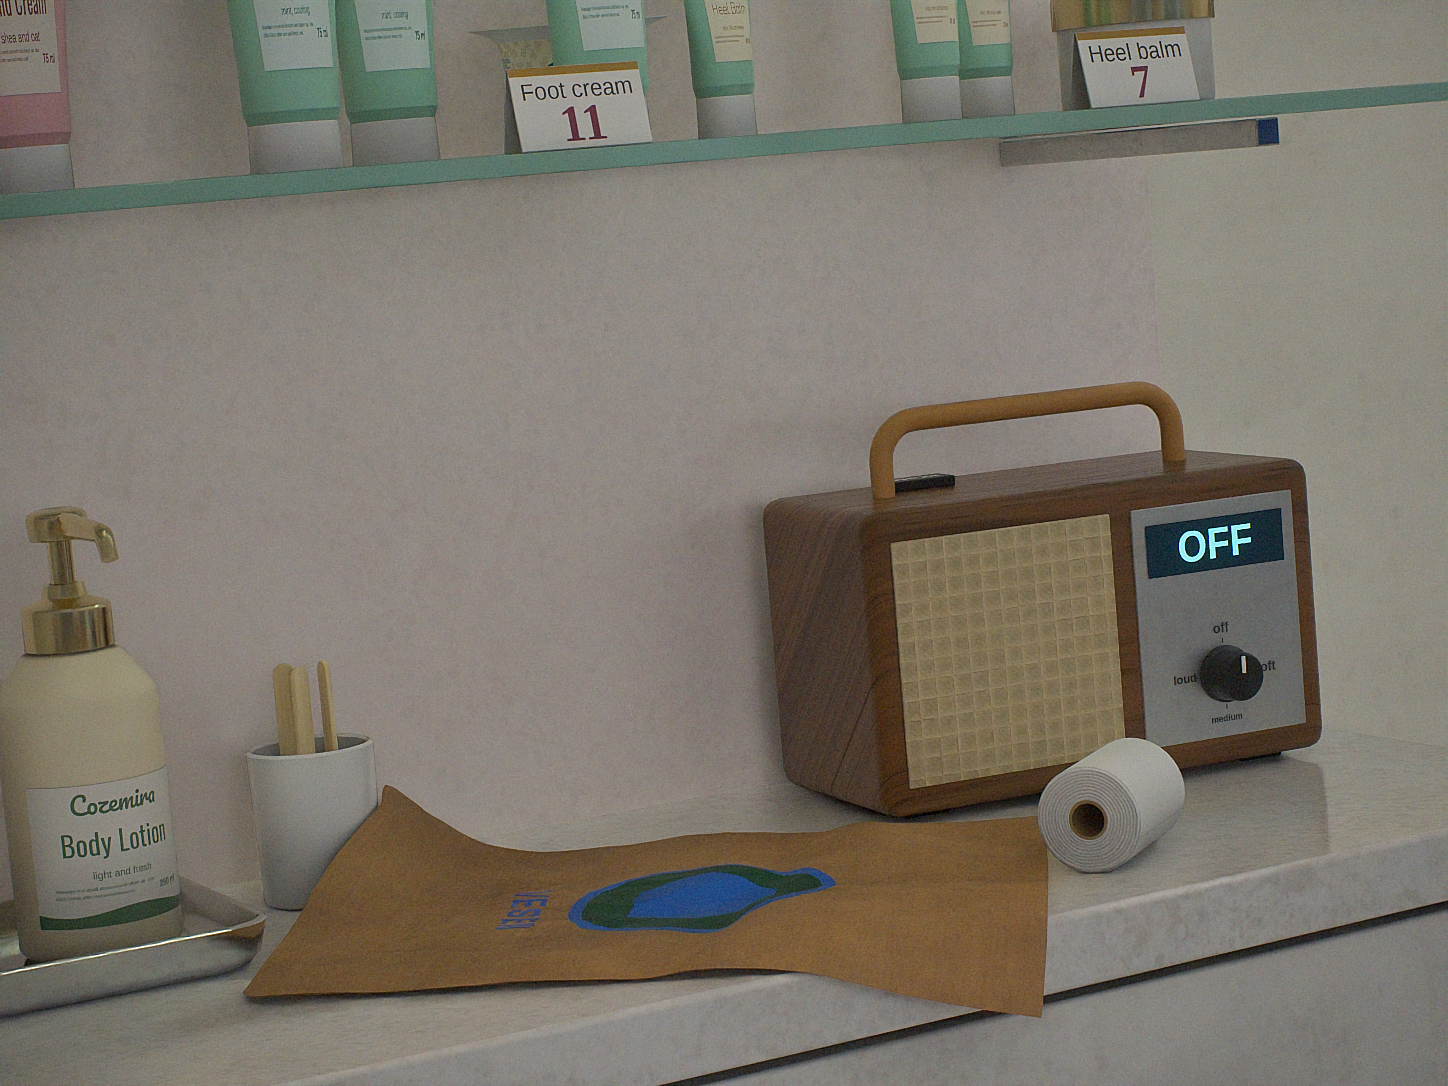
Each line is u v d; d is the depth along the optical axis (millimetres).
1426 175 1615
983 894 1171
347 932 1191
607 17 1198
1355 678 1611
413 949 1161
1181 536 1356
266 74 1140
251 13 1139
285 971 1130
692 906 1196
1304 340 1584
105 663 1177
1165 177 1538
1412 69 1607
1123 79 1249
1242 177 1560
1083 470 1405
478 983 1102
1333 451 1596
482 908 1219
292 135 1142
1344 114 1588
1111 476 1369
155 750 1187
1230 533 1365
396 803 1292
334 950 1162
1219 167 1553
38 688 1168
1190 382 1552
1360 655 1611
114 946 1175
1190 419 1553
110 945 1174
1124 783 1195
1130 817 1195
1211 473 1365
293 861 1252
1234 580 1368
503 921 1201
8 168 1152
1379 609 1615
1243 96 1558
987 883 1189
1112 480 1352
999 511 1324
